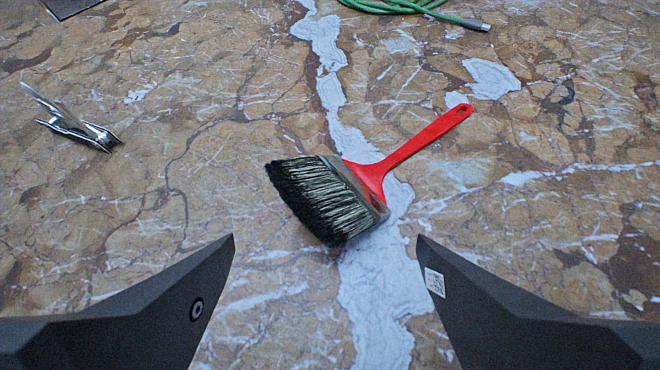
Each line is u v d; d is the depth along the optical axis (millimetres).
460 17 305
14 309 181
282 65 286
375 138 229
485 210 191
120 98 280
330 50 293
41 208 219
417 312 162
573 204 188
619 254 170
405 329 158
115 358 63
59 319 53
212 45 314
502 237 181
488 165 208
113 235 203
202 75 288
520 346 66
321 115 247
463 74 260
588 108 228
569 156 207
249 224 199
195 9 357
